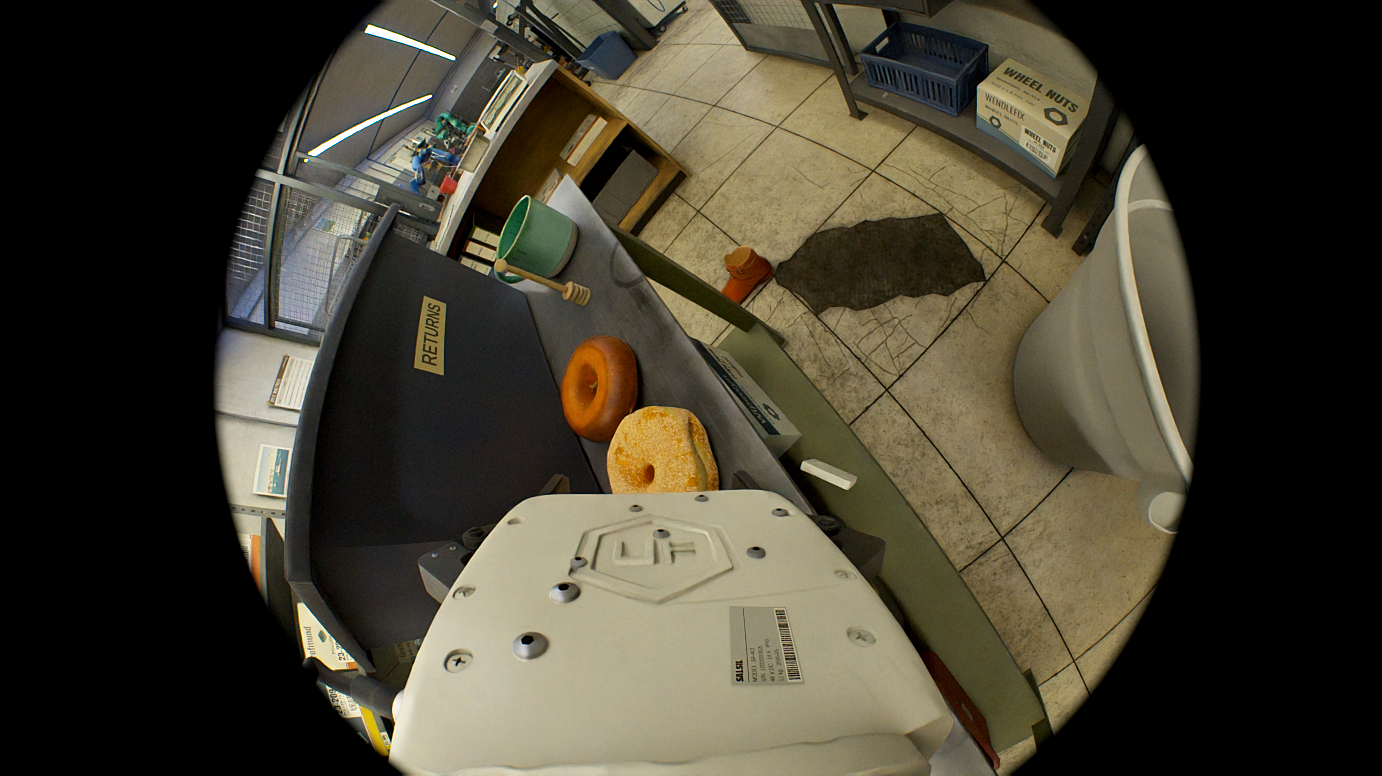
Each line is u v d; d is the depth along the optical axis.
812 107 1.235
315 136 1.021
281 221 0.704
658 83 2.084
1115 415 0.237
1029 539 0.604
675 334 0.263
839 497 0.764
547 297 0.408
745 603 0.053
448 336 0.261
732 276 1.200
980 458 0.747
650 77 2.198
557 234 0.355
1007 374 0.730
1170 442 0.118
